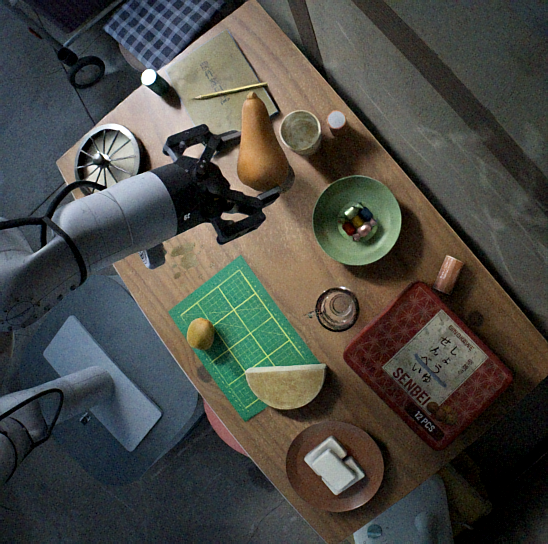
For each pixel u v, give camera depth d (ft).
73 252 1.098
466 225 2.569
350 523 2.150
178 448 3.885
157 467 3.837
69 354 3.144
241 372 2.345
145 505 3.740
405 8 1.251
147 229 1.306
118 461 2.982
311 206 2.548
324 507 2.117
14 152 4.594
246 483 3.806
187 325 2.405
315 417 2.293
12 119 4.686
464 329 2.107
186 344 2.390
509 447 3.835
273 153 1.754
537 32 0.801
